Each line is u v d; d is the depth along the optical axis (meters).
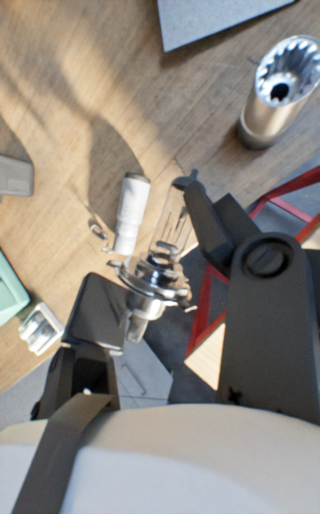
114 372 0.081
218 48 0.114
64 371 0.066
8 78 0.178
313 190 0.799
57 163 0.177
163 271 0.076
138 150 0.145
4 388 0.309
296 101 0.072
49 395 0.062
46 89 0.165
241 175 0.123
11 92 0.180
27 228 0.211
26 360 0.267
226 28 0.111
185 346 1.187
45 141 0.177
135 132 0.143
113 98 0.144
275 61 0.075
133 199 0.132
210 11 0.103
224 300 1.036
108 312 0.093
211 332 0.296
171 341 1.219
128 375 0.962
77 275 0.196
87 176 0.167
